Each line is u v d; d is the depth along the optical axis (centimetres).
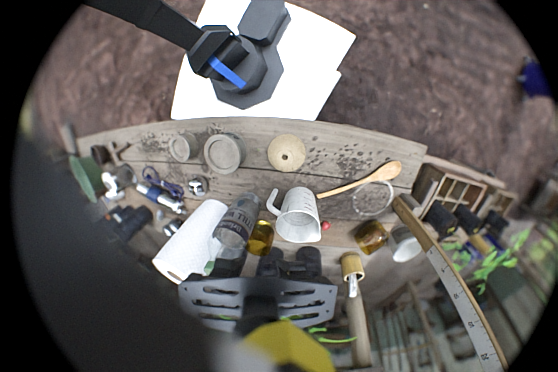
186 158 30.9
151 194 37.0
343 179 34.2
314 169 33.9
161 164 36.9
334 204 38.2
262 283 11.1
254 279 11.1
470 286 220.7
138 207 45.8
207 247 30.4
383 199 35.9
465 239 62.5
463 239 62.6
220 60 19.5
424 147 27.4
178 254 24.3
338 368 151.1
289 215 37.5
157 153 35.1
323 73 30.0
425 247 22.0
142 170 38.9
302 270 15.7
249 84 27.9
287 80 31.8
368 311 254.4
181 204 41.6
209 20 22.8
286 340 5.2
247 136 31.2
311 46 26.7
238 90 28.8
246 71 24.9
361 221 40.4
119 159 36.0
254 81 28.0
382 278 168.9
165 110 82.8
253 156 33.6
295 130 29.7
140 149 34.6
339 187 35.4
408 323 202.3
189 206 44.6
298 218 37.8
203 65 19.8
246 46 22.0
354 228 42.1
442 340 145.1
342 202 37.6
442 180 34.8
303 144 28.7
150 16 6.8
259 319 7.6
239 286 10.7
